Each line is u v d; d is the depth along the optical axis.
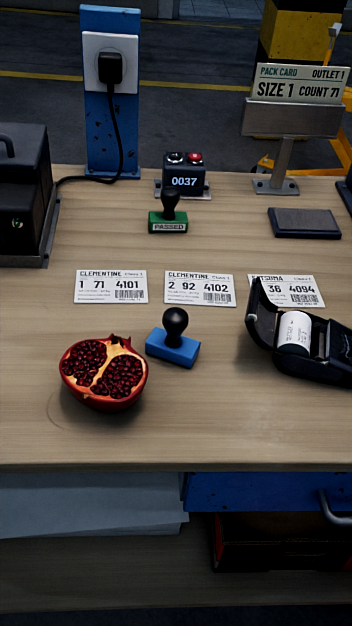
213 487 0.606
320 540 0.892
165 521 0.959
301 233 0.841
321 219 0.867
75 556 0.970
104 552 0.979
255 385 0.619
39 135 0.768
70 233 0.812
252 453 0.552
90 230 0.822
